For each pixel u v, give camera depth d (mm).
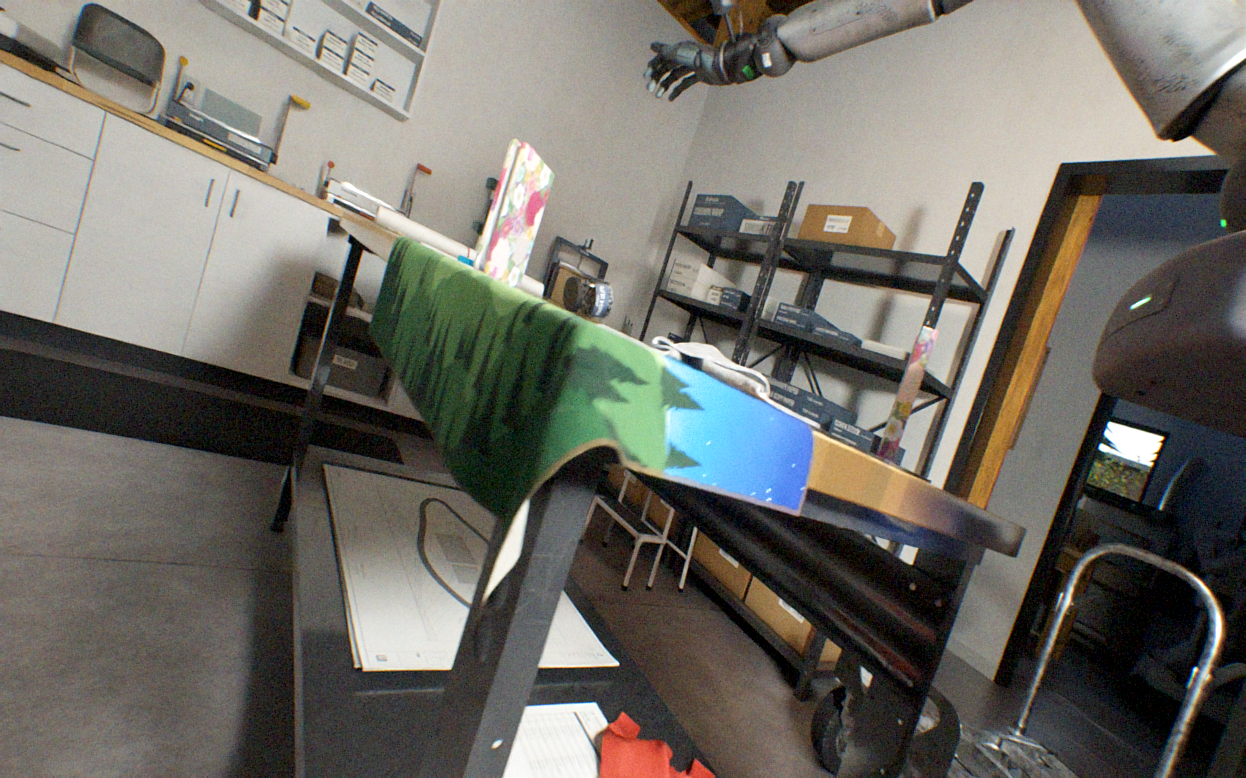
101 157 2225
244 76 2874
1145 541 6460
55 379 2047
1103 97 2237
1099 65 2274
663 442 374
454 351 513
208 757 1033
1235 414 516
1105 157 2185
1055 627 2041
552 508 401
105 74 2617
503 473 398
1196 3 532
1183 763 3859
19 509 1419
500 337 427
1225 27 518
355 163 3227
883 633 907
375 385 3089
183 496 1734
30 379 1979
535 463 289
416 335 636
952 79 2769
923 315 2627
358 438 2752
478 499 413
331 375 2955
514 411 392
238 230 2503
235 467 2026
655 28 4077
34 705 1006
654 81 1043
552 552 410
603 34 3870
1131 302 507
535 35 3620
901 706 874
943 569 868
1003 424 2412
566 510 409
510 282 802
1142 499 6739
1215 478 6290
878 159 3016
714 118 4300
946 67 2810
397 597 1219
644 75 1028
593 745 997
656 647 2133
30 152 2129
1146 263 3501
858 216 2554
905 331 2682
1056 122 2350
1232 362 415
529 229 806
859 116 3182
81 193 2219
